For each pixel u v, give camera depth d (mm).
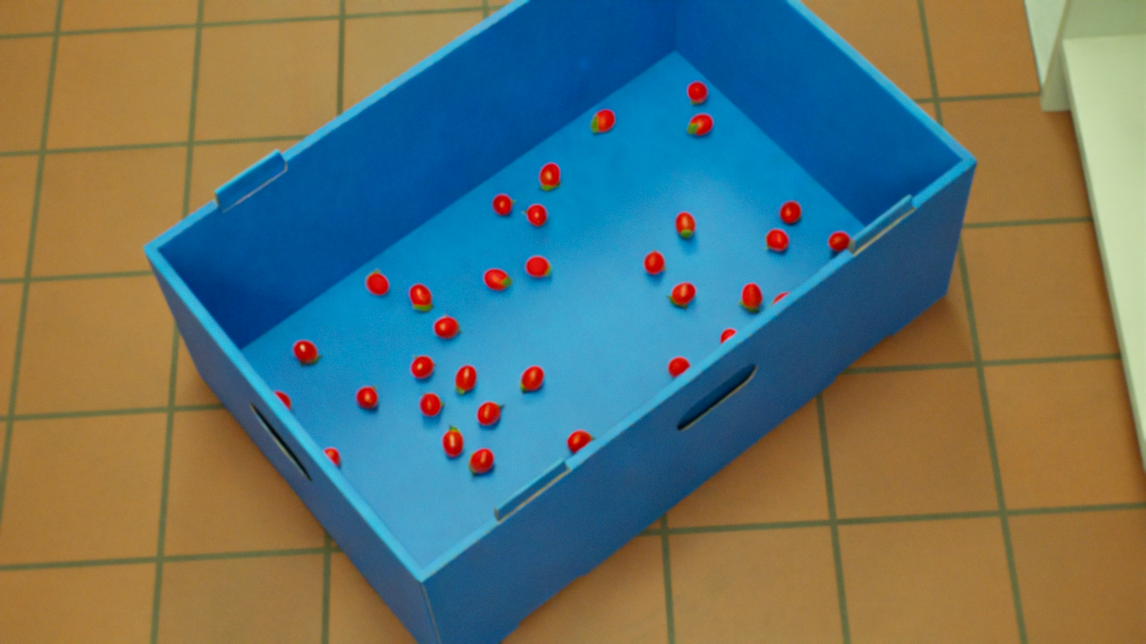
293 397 1831
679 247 1896
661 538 1747
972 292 1861
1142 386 1671
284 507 1778
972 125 1958
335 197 1788
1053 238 1887
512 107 1884
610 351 1842
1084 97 1825
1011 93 1975
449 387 1830
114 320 1885
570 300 1872
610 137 1965
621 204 1924
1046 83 1936
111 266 1916
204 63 2038
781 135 1931
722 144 1955
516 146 1938
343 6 2068
